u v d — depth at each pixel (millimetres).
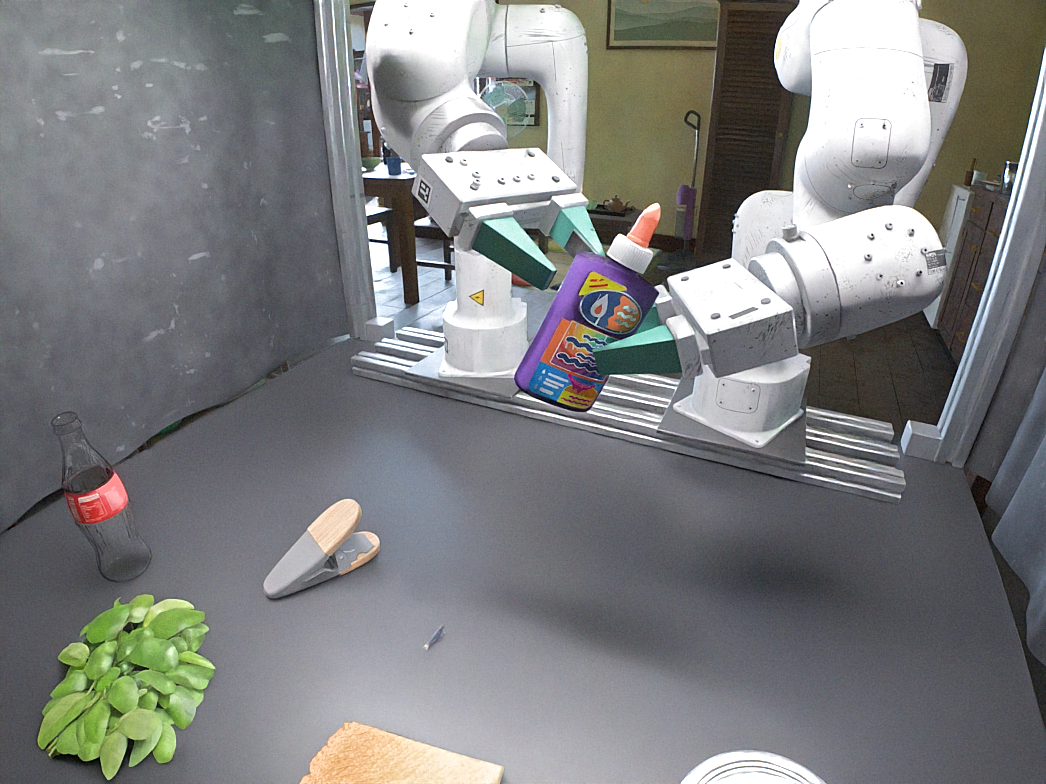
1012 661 408
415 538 565
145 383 707
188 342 747
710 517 594
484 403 806
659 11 3804
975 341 609
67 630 438
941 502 605
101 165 588
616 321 365
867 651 433
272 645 444
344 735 367
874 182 341
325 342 2828
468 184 370
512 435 741
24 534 541
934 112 434
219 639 445
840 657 430
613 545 558
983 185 2635
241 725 378
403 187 3014
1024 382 578
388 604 488
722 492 632
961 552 530
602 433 741
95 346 623
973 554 526
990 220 2281
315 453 699
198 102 675
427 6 370
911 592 488
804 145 390
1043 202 511
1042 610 418
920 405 2264
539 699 407
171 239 686
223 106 715
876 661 424
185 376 759
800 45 425
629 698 407
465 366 809
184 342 743
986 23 2909
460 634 461
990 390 612
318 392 845
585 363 377
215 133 712
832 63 346
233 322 806
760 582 509
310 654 438
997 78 3012
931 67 406
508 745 374
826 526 577
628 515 599
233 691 402
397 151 437
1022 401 584
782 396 651
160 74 611
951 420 648
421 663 435
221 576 509
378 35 367
